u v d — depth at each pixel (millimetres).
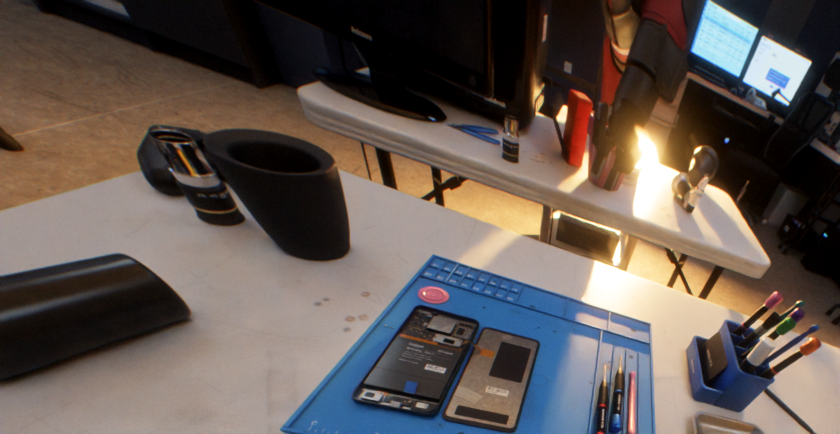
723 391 440
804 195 3604
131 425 236
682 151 3526
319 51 1837
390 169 813
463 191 1878
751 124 3161
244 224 384
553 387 385
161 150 317
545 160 839
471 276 459
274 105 1768
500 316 429
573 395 388
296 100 1880
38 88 1271
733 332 472
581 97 776
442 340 367
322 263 387
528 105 847
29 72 1307
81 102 1301
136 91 1455
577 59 3052
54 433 220
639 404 415
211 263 338
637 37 533
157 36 1676
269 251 372
